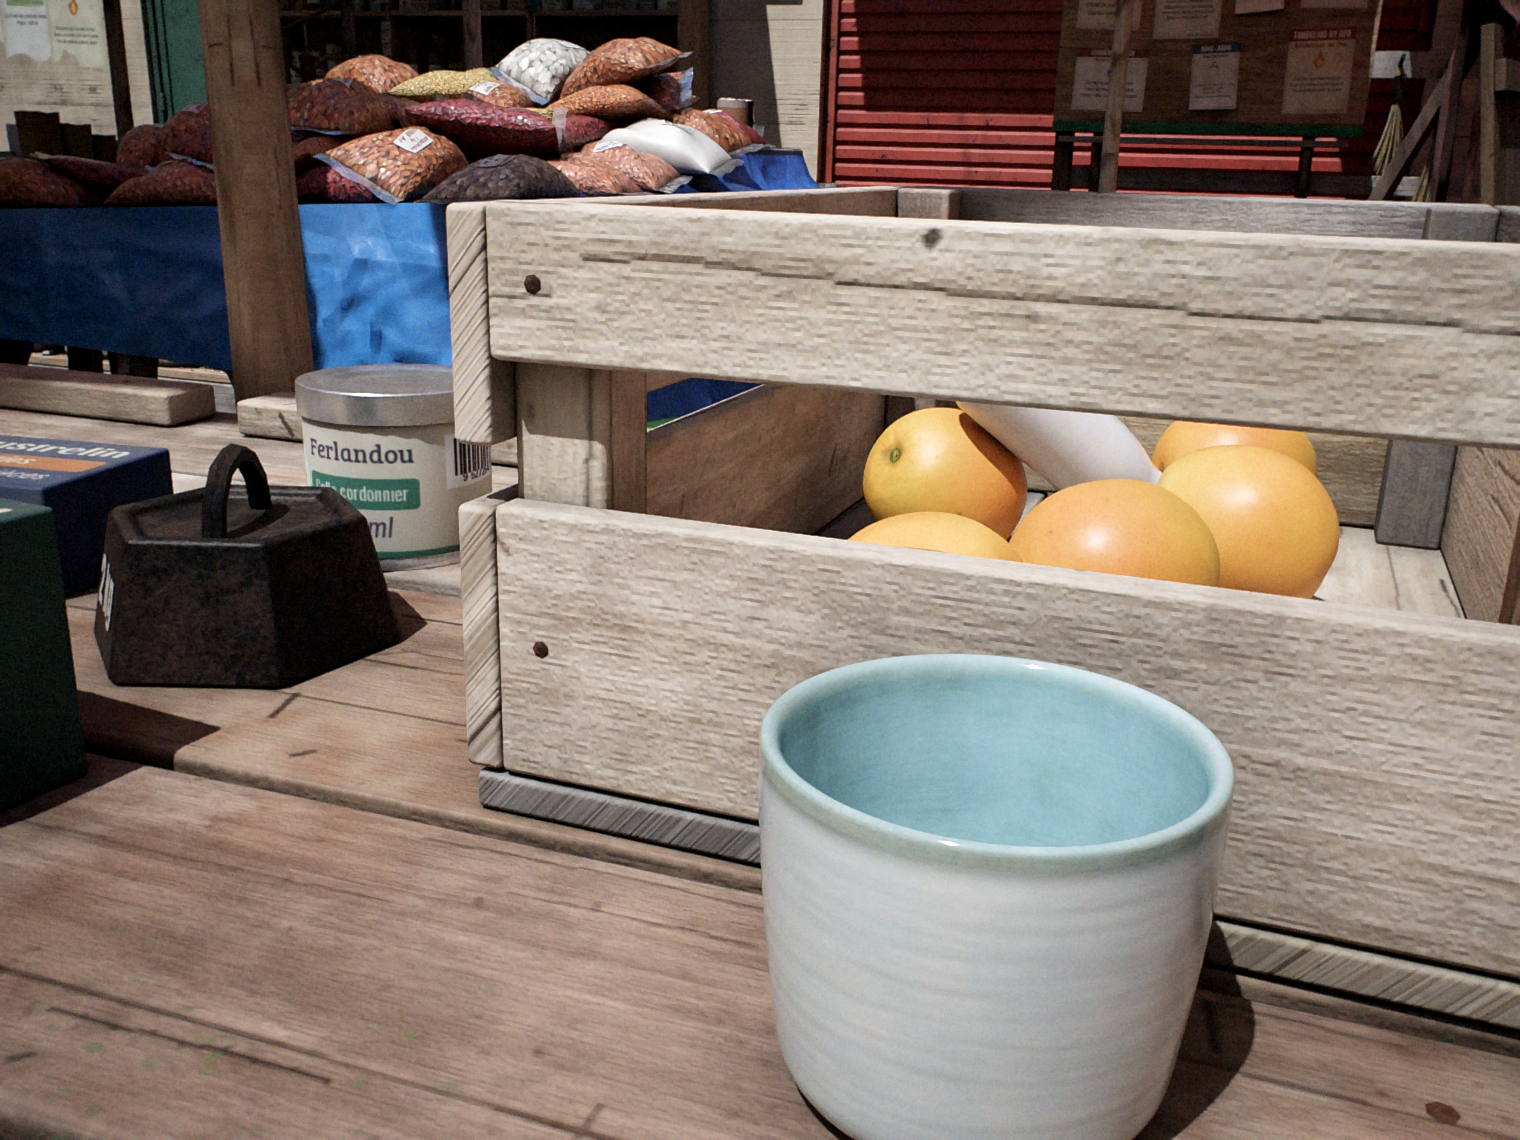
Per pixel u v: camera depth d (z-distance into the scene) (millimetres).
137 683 441
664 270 307
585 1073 265
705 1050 273
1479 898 280
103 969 294
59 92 7258
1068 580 294
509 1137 248
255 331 868
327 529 459
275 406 799
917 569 304
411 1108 254
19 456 552
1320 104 4441
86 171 2347
